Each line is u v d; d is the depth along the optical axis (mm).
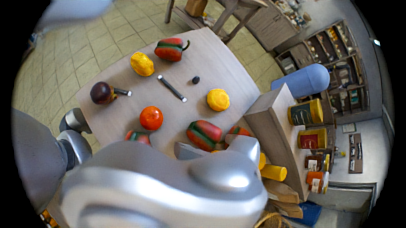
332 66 1134
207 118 346
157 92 298
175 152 166
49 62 411
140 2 1036
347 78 992
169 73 319
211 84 370
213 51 399
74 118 222
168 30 1162
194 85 345
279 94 299
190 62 352
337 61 968
